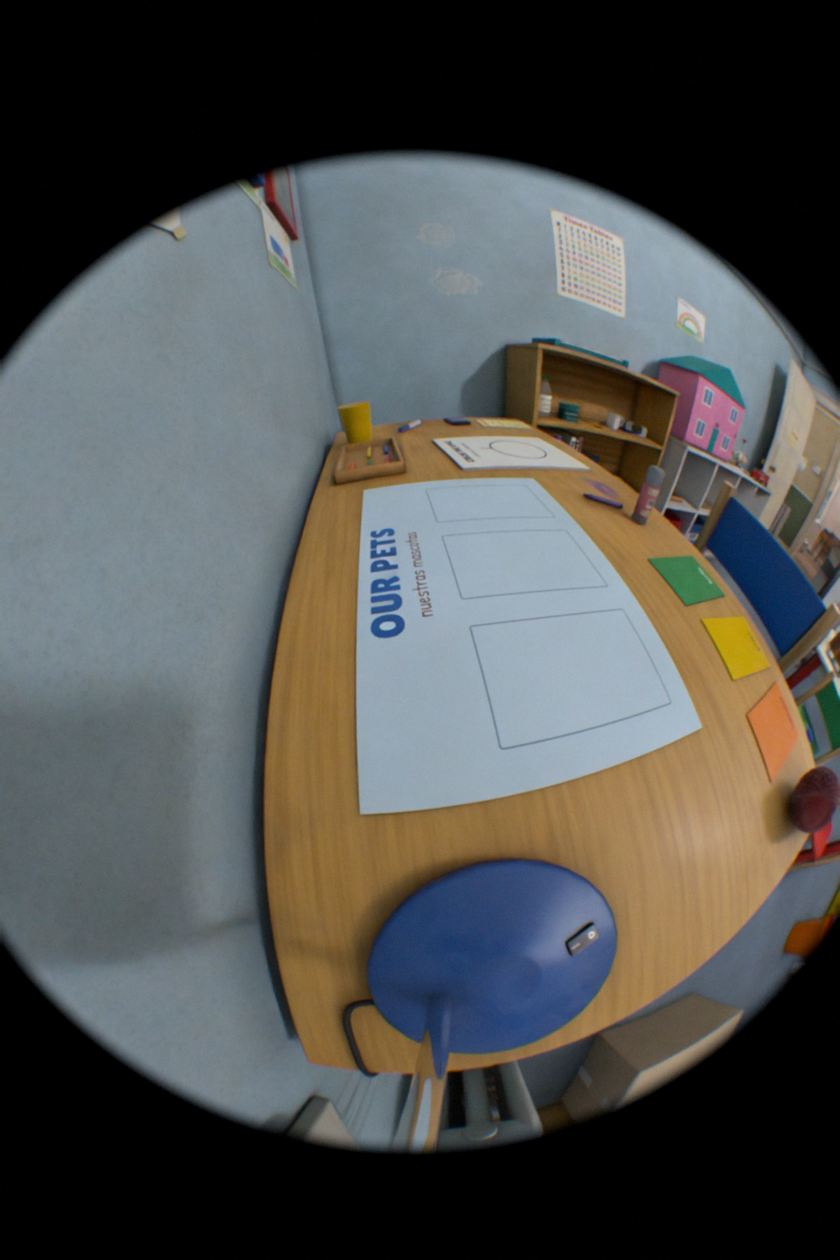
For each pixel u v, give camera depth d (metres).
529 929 0.093
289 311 0.274
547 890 0.108
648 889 0.101
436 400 0.929
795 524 1.061
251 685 0.225
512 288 0.444
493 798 0.156
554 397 0.874
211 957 0.071
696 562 0.264
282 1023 0.069
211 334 0.109
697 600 0.226
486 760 0.170
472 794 0.159
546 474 0.410
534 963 0.078
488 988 0.073
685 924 0.071
